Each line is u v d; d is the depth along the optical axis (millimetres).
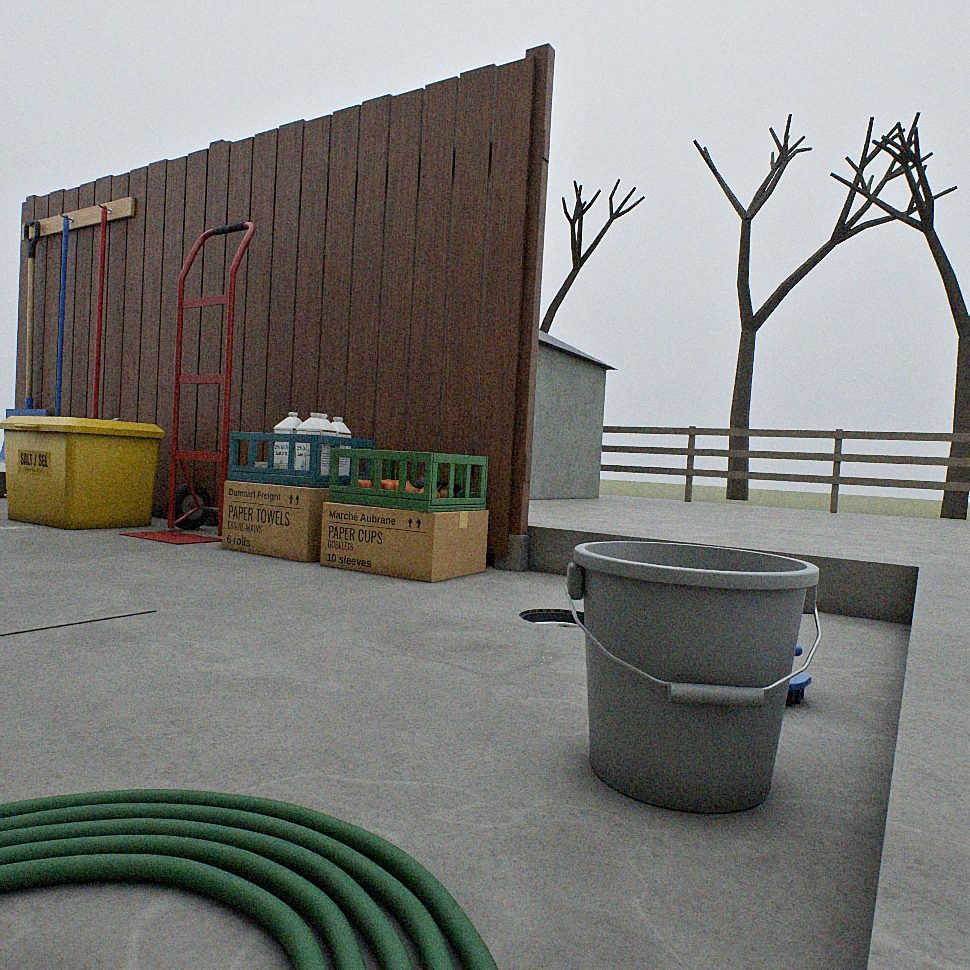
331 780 761
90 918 519
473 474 2440
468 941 490
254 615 1508
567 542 2316
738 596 702
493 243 2386
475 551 2249
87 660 1132
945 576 1630
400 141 2596
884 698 1169
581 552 796
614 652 760
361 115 2695
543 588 2049
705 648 709
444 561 2090
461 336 2452
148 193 3402
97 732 853
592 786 782
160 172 3353
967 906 338
